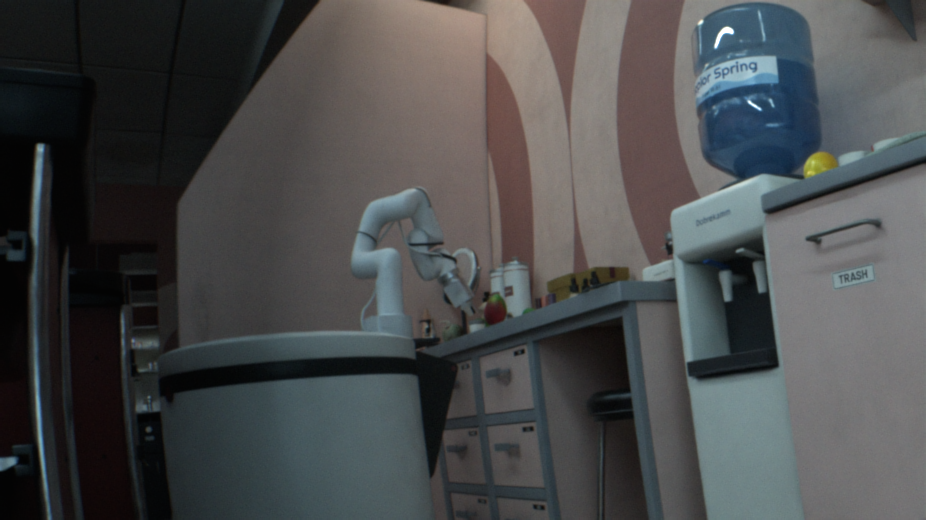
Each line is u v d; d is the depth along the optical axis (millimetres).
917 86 1596
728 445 1429
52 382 486
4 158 385
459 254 2620
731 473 1428
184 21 3188
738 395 1406
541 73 2600
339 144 2374
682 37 2078
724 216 1416
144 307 6385
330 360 736
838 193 1209
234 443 654
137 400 6204
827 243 1226
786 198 1259
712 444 1458
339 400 739
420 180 2633
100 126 3904
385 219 1997
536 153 2616
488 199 2870
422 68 2669
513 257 2538
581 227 2418
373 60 2499
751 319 1540
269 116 2161
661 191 2141
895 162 1123
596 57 2361
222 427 651
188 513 641
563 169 2491
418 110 2646
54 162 423
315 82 2306
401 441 821
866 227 1177
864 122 1685
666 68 2123
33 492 472
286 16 3004
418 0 2664
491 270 2575
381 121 2516
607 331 1991
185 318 1882
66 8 2637
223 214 2013
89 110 426
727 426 1429
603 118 2331
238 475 652
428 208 2101
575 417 1872
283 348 695
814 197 1253
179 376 649
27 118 380
